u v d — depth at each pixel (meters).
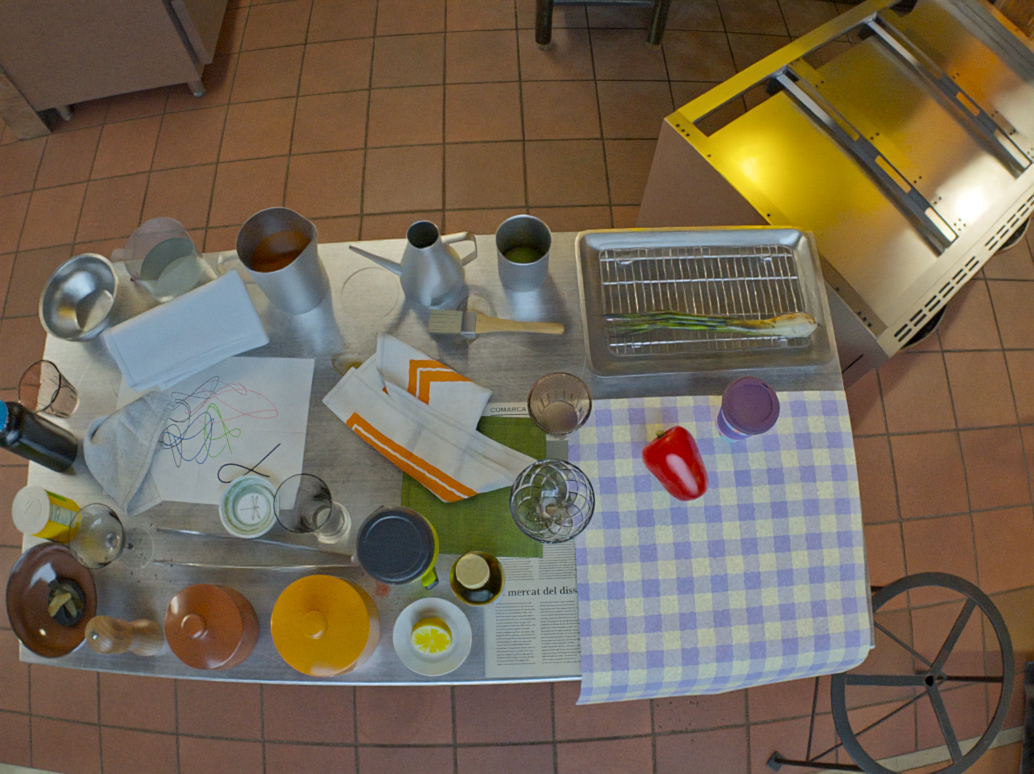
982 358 2.106
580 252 1.195
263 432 1.130
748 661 1.022
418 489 1.103
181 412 1.140
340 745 1.793
